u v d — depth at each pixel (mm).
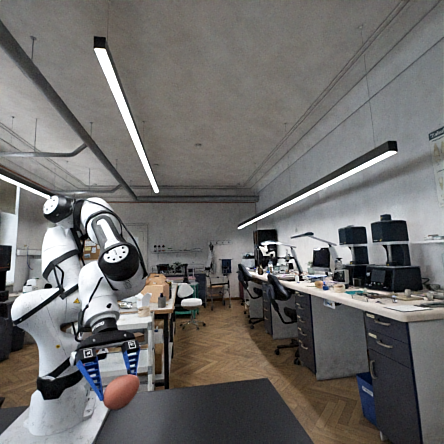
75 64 2731
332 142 4107
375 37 2536
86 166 5746
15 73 2829
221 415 807
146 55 2648
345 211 3812
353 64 2875
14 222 4989
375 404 1900
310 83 3195
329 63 2864
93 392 929
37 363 3528
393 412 1737
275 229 6707
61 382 759
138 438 719
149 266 7687
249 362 3305
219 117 3915
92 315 659
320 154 4470
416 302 1923
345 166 2604
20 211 5094
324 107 3746
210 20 2280
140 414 828
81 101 3374
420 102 2588
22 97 3246
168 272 7329
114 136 4385
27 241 5305
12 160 4856
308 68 2930
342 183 3872
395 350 1711
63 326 5435
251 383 999
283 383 2741
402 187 2815
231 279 7992
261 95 3404
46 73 2846
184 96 3360
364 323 3236
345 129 3775
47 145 4621
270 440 692
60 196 917
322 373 2782
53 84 3028
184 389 973
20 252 4983
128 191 6490
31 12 2143
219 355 3574
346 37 2522
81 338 700
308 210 4935
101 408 844
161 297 2580
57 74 2868
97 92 3205
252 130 4373
